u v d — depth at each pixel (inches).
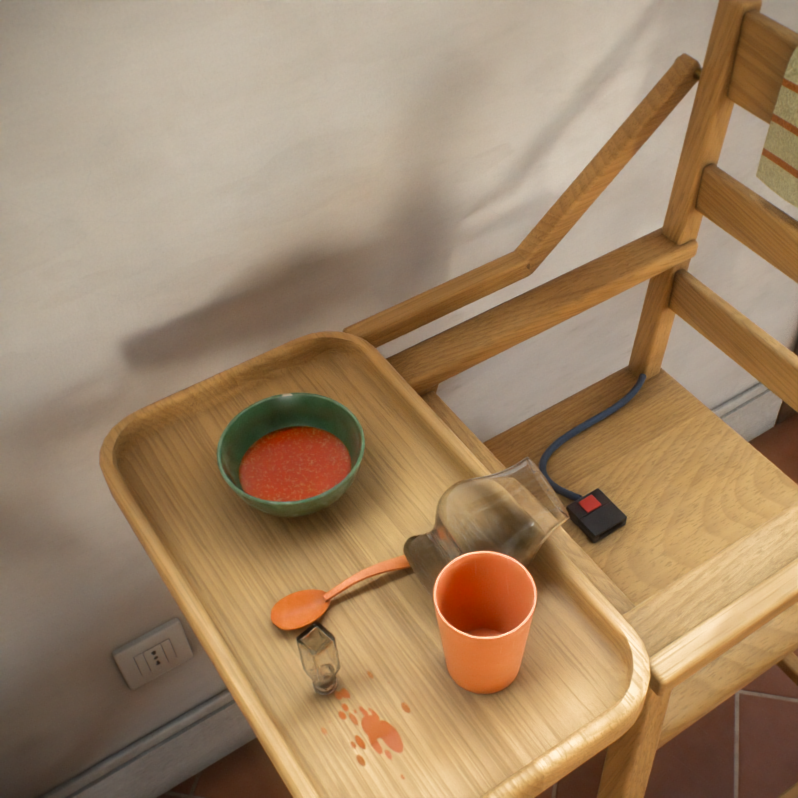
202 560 30.55
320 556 30.62
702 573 30.92
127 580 44.84
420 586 29.91
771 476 42.64
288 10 32.25
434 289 37.64
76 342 35.48
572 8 38.96
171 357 38.36
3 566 40.09
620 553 40.20
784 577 29.47
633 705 26.65
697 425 44.50
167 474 32.69
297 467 31.68
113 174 32.31
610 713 26.45
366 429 33.87
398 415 34.26
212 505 31.88
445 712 27.35
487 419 53.20
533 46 39.03
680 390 45.85
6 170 30.25
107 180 32.32
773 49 33.98
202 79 32.03
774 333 66.10
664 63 43.89
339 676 28.06
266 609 29.45
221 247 36.51
